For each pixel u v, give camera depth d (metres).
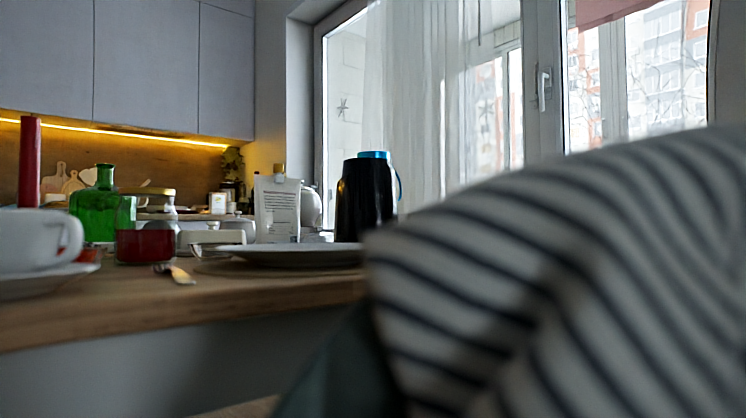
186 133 2.950
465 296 0.150
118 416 0.379
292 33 2.886
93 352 0.370
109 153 2.915
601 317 0.123
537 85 1.627
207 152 3.303
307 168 2.899
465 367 0.153
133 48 2.767
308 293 0.441
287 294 0.427
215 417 1.887
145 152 3.047
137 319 0.347
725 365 0.129
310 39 2.969
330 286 0.457
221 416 1.897
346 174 0.847
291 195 0.852
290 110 2.845
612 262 0.132
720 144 0.166
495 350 0.152
